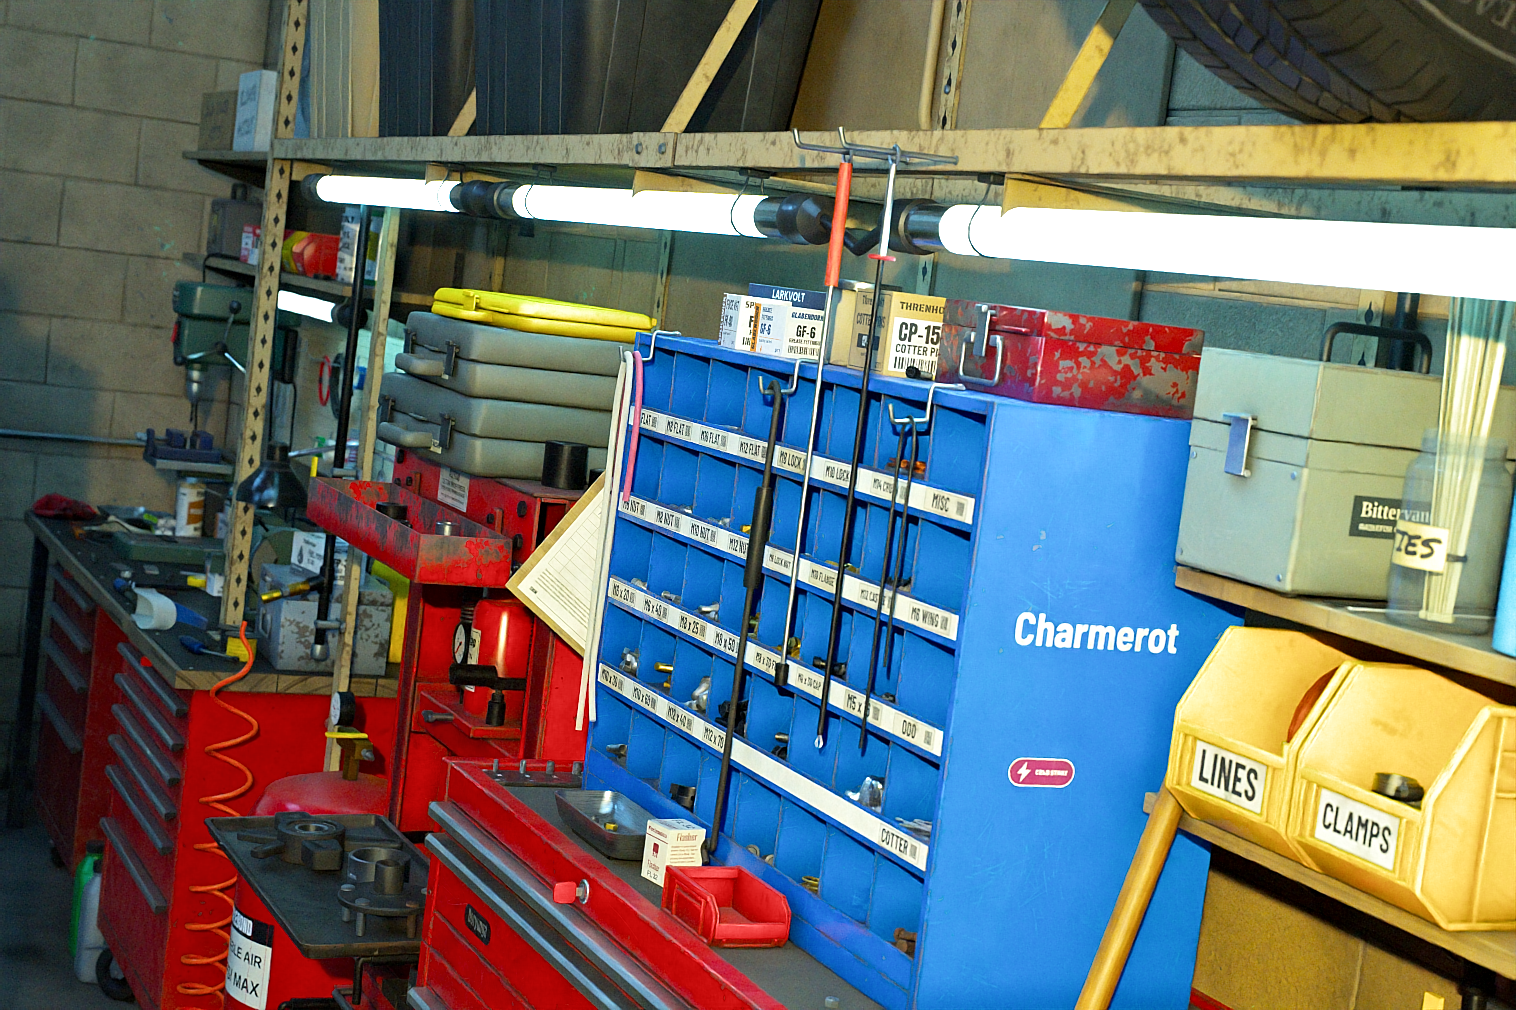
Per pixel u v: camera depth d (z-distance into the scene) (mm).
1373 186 2415
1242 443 2043
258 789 4709
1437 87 1608
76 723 5837
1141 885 2105
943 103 3207
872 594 2262
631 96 3362
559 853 2582
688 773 2728
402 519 3431
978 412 2110
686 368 2773
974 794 2129
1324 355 2072
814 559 2384
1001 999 2171
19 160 6872
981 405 2105
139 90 6982
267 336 4926
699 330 3925
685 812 2628
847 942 2259
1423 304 2333
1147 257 1968
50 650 6146
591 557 2895
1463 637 1870
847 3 3513
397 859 3423
